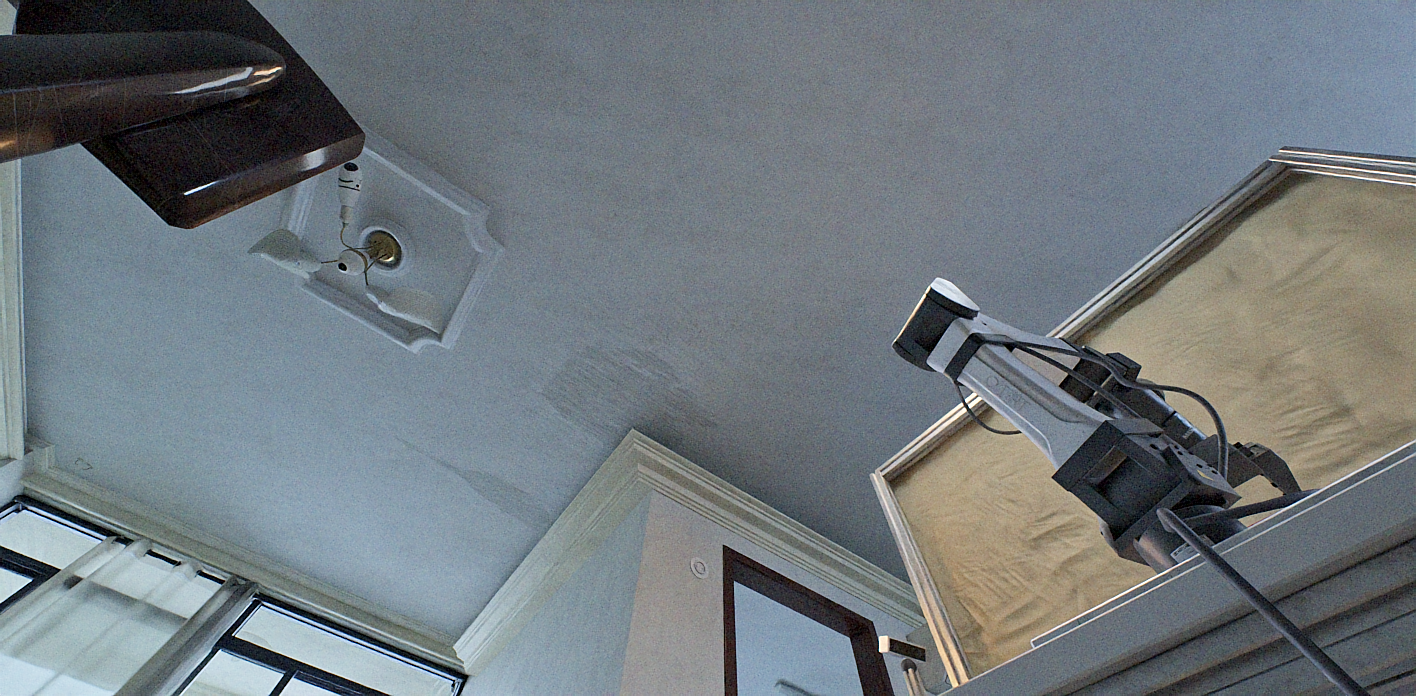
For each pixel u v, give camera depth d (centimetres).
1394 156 85.6
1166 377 101.8
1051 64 158.1
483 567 296.3
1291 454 78.6
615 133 174.8
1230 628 21.9
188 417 248.8
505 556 290.2
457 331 214.9
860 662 238.2
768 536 247.2
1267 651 21.0
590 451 247.2
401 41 162.9
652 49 161.5
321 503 275.6
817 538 254.7
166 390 240.7
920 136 170.8
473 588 307.1
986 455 128.1
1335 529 20.3
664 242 193.5
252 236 199.0
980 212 182.4
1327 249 90.0
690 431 238.3
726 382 223.9
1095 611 26.7
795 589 234.4
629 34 159.6
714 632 187.4
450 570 299.4
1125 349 112.7
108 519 274.7
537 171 182.2
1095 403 61.8
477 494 265.9
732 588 209.5
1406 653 17.7
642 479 226.7
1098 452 38.8
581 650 192.5
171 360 231.5
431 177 182.1
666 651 168.8
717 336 212.7
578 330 214.1
